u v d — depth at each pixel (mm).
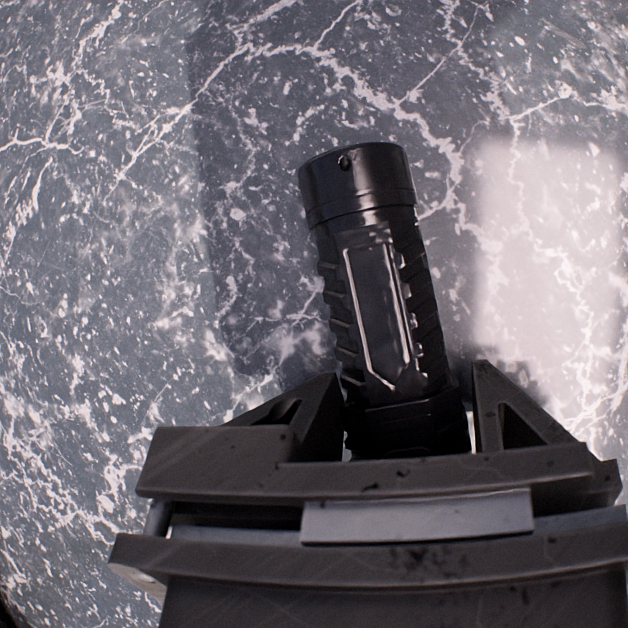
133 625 194
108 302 183
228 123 168
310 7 159
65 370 190
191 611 77
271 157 166
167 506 97
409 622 69
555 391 150
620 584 64
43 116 187
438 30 151
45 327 191
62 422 192
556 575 67
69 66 183
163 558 82
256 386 172
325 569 75
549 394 151
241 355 172
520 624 64
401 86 155
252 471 93
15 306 194
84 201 183
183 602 78
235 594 78
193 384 177
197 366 176
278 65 163
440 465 85
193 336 176
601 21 137
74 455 192
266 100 165
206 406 176
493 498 80
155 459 100
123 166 178
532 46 144
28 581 208
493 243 152
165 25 172
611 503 100
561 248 148
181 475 95
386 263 130
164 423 181
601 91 140
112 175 180
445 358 133
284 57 163
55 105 185
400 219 131
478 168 152
